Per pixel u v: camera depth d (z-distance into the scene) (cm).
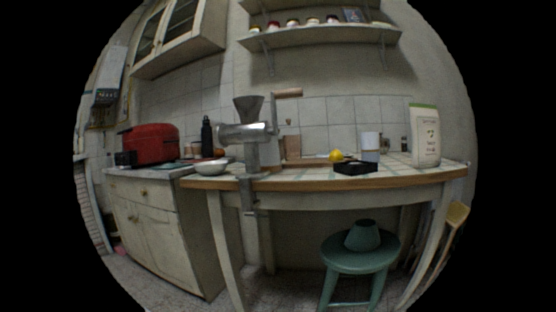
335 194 55.7
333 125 104.6
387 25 75.3
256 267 124.7
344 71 99.9
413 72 86.4
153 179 75.8
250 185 51.6
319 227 112.3
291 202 59.6
